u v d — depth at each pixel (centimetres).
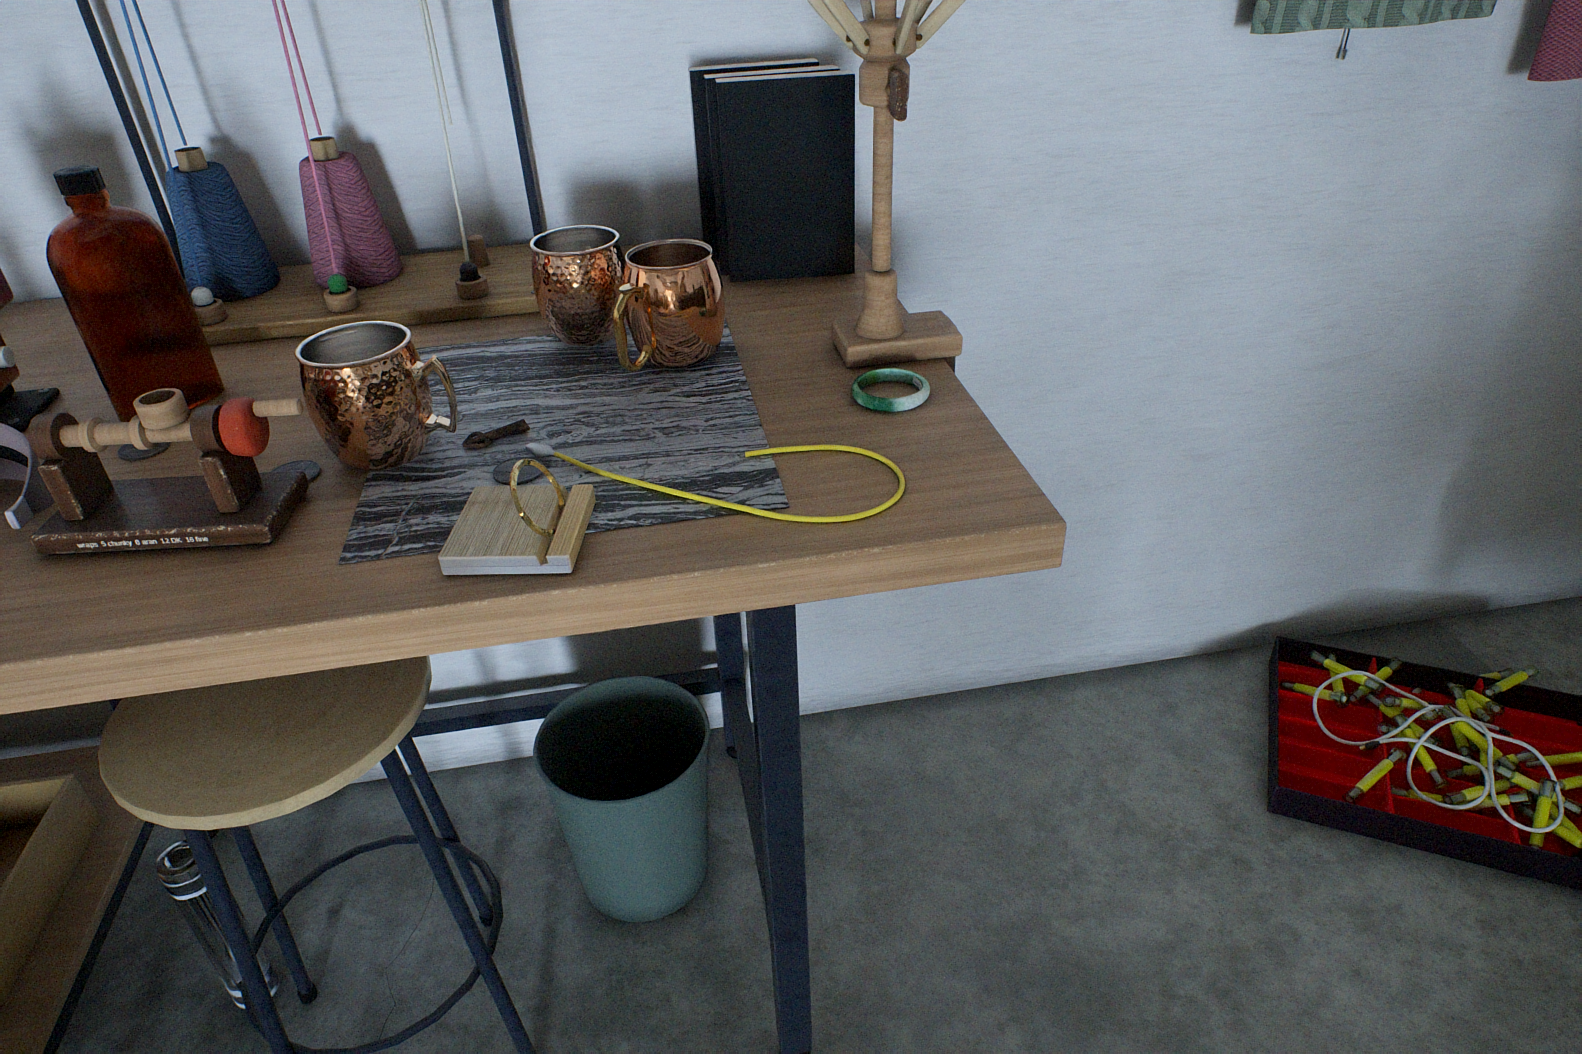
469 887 138.5
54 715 150.9
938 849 152.7
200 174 104.5
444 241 122.9
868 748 170.3
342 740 92.7
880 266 91.2
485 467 80.9
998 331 142.7
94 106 108.9
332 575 69.5
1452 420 166.0
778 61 110.6
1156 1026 128.7
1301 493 169.1
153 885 152.9
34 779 132.7
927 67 121.4
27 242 115.1
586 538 72.1
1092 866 149.0
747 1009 132.7
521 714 156.7
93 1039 132.9
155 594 68.5
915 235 132.8
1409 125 136.2
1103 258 139.2
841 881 148.6
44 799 134.1
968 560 71.6
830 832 156.1
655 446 82.6
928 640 173.0
